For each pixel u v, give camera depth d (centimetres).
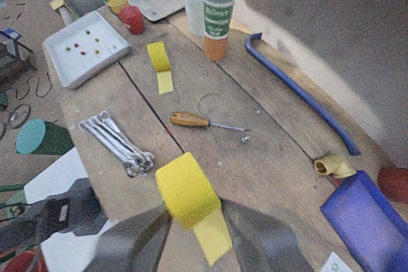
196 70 33.2
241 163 26.3
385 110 24.0
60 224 28.3
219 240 13.6
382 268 19.8
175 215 9.0
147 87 31.6
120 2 37.0
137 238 5.2
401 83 19.6
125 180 25.0
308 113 29.8
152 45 27.1
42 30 171.1
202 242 13.4
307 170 25.8
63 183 40.8
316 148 27.3
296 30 30.0
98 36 37.4
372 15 17.8
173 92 31.2
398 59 18.3
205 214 10.2
